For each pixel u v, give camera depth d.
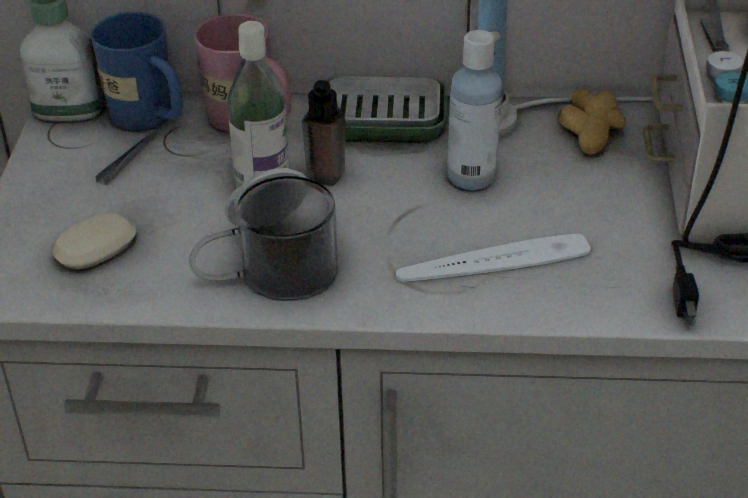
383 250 1.186
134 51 1.269
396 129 1.297
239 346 1.145
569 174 1.268
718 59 1.173
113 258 1.184
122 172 1.283
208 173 1.280
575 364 1.136
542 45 1.334
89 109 1.342
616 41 1.326
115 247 1.173
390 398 1.160
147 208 1.239
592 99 1.319
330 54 1.355
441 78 1.366
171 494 1.281
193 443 1.230
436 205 1.235
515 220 1.215
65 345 1.156
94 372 1.175
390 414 1.126
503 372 1.147
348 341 1.117
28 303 1.140
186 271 1.168
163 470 1.258
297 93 1.385
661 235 1.195
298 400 1.184
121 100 1.308
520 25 1.321
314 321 1.116
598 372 1.141
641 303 1.126
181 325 1.117
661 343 1.098
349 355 1.144
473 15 1.316
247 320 1.118
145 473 1.262
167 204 1.243
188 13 1.333
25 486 1.286
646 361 1.129
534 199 1.239
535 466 1.224
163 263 1.177
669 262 1.166
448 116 1.347
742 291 1.135
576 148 1.300
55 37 1.292
